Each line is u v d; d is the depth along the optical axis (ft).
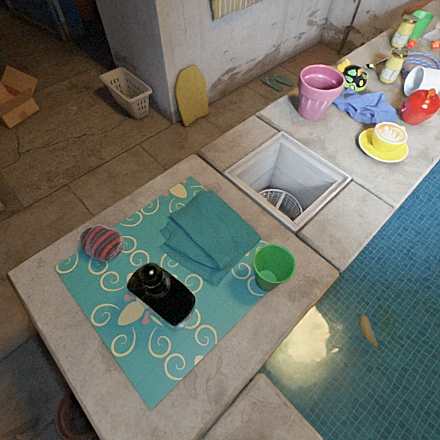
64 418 3.660
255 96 8.157
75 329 1.891
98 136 7.099
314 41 9.710
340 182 2.701
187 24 5.857
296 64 9.091
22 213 5.826
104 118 7.469
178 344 1.848
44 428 3.955
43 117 7.426
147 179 6.398
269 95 8.201
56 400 4.127
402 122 3.131
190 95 6.904
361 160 2.801
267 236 2.312
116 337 1.861
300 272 2.152
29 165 6.526
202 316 1.947
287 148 2.959
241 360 1.818
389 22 8.112
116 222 2.345
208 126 7.411
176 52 6.100
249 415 1.663
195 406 1.679
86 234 2.075
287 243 2.282
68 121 7.368
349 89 3.390
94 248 2.002
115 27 6.725
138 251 2.197
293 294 2.059
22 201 5.984
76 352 1.817
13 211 5.845
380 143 2.703
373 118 3.069
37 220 5.746
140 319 1.926
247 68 8.111
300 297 2.048
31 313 1.940
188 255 2.136
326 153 2.840
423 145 2.941
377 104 3.181
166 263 2.149
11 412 4.036
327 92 2.730
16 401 4.107
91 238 2.038
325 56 9.400
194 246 2.184
